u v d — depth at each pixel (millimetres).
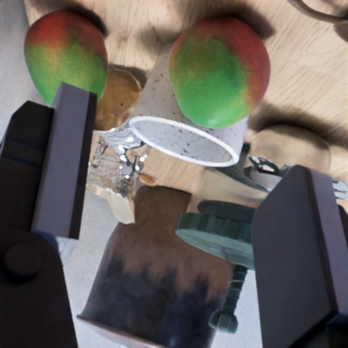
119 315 1037
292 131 629
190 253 1057
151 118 515
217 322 757
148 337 1019
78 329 1445
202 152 590
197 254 1061
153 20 535
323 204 129
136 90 691
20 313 85
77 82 544
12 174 105
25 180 106
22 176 106
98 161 860
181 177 1015
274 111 632
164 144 590
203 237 762
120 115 712
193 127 505
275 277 132
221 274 1084
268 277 134
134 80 656
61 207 100
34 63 542
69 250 99
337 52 483
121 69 664
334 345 112
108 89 682
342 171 732
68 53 537
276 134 631
